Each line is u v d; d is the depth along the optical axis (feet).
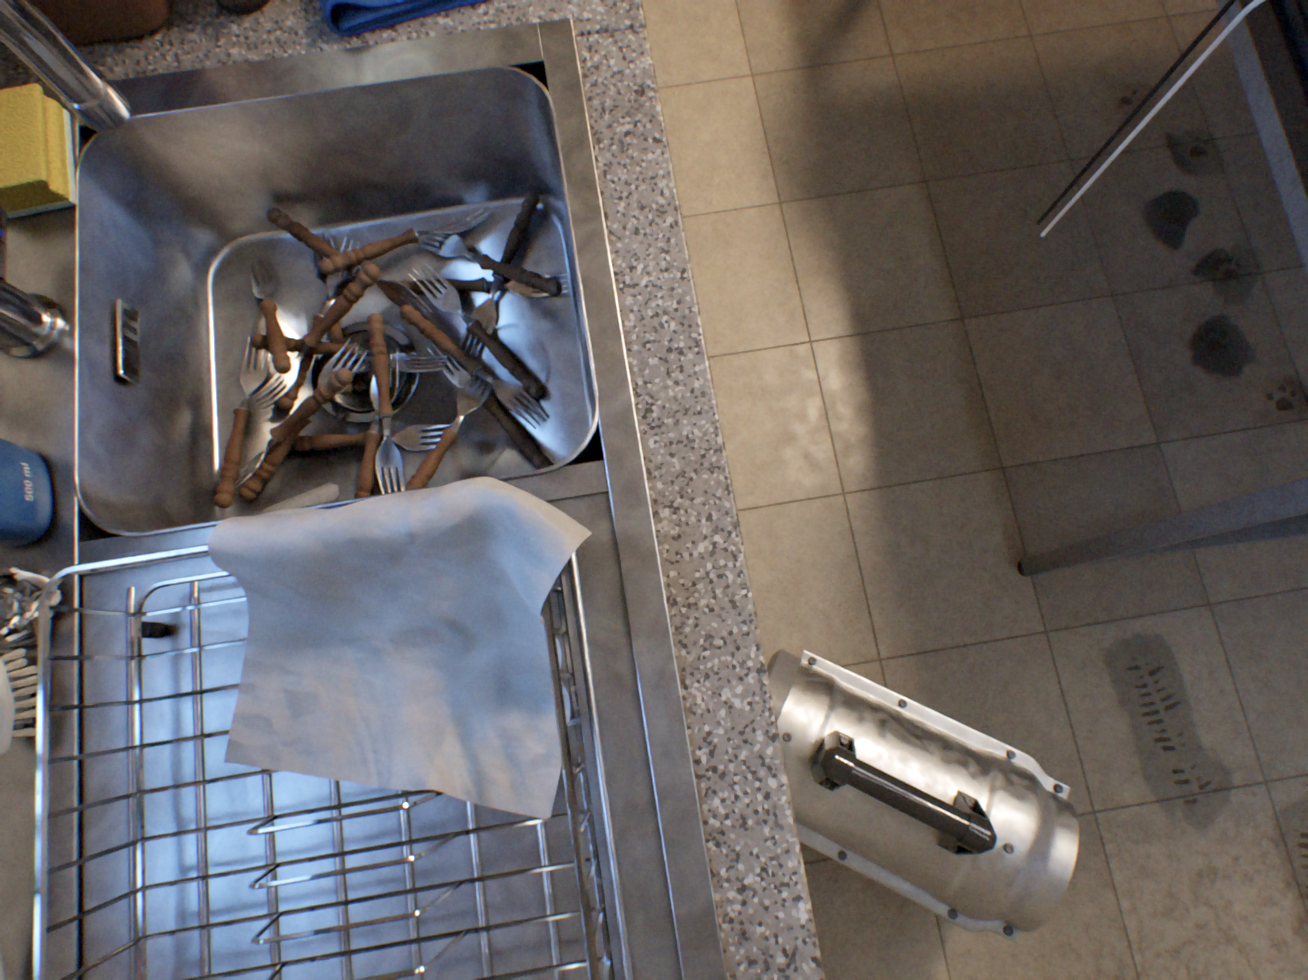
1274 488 2.779
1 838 1.666
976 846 3.042
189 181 2.306
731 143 5.422
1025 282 5.186
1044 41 5.602
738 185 5.349
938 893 3.480
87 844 1.680
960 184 5.349
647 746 1.709
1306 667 4.634
